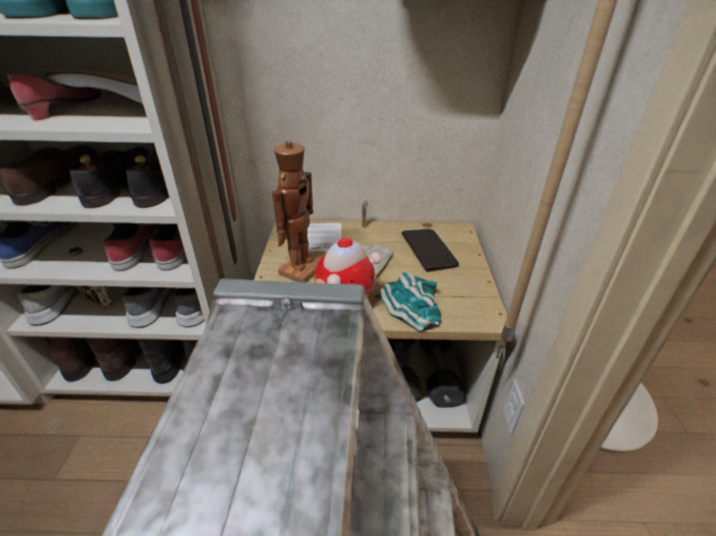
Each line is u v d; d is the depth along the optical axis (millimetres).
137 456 1189
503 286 1078
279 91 1105
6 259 1037
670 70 478
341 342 519
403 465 627
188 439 414
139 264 1079
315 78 1084
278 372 481
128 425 1266
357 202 1291
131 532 347
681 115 471
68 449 1203
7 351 1164
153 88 773
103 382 1299
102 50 1047
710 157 492
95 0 727
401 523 563
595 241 627
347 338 525
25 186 928
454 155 1198
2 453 1191
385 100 1113
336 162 1217
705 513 1087
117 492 1110
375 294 1036
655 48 524
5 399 1246
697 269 586
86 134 816
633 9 569
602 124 638
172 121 851
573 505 1098
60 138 821
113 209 938
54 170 995
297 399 452
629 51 576
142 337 1143
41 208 937
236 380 471
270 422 430
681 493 1126
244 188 1270
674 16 492
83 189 910
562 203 763
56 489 1114
